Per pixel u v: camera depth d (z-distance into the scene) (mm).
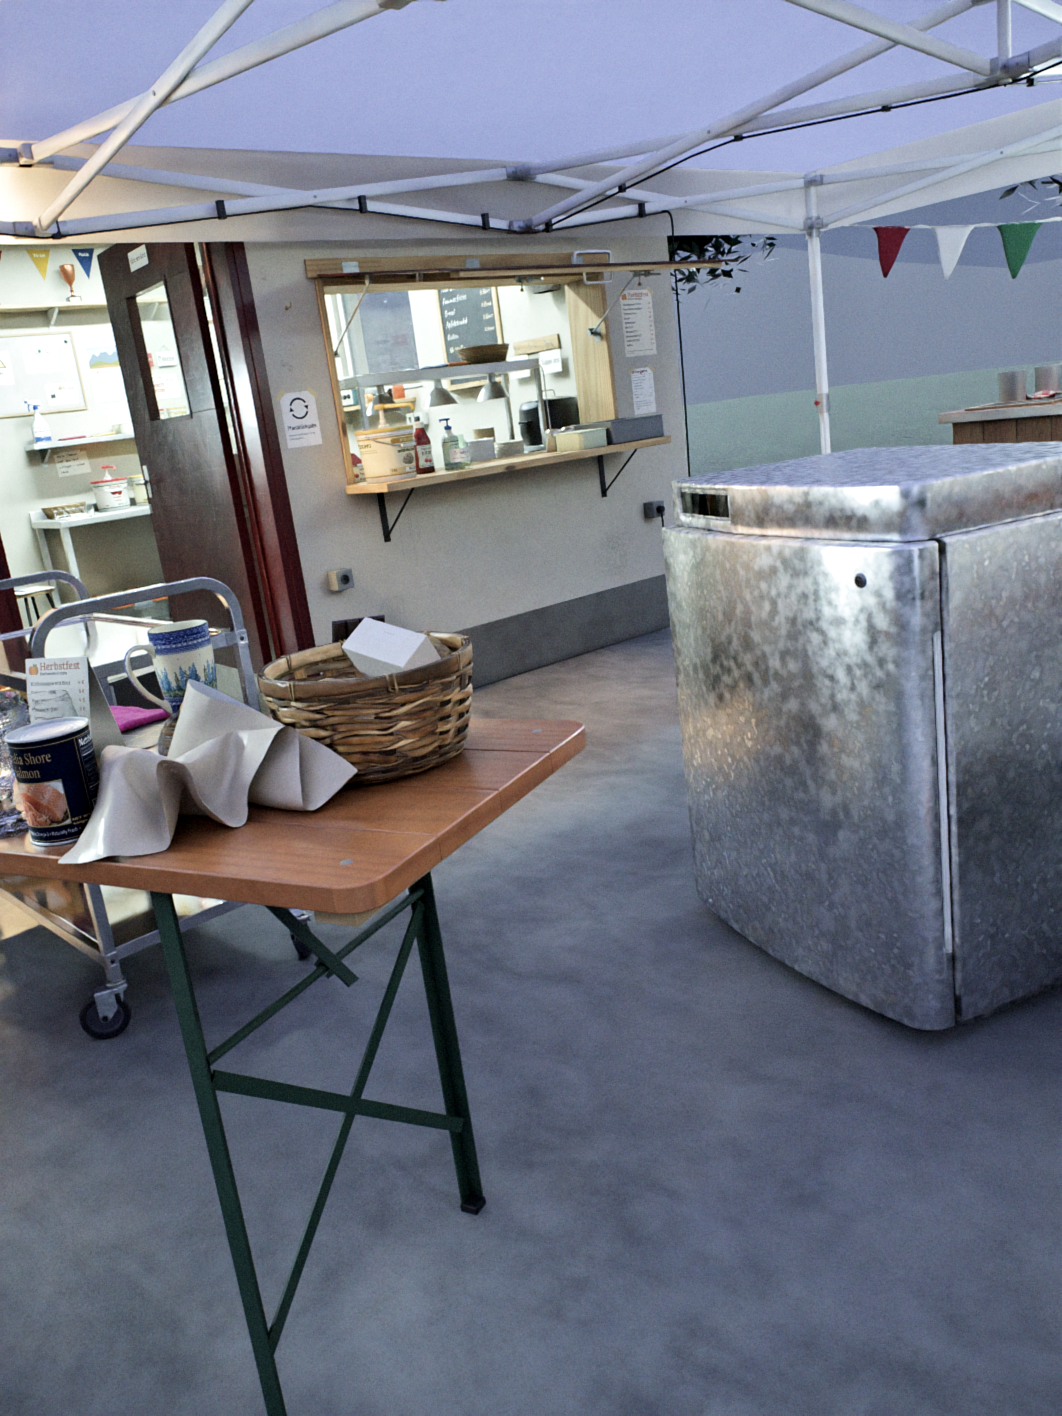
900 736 1799
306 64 3344
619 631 5394
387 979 2422
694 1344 1399
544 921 2597
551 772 1294
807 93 4636
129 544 7542
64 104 3192
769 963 2281
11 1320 1587
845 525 1823
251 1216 1736
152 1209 1782
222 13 2235
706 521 2178
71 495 7267
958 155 4965
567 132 4325
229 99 3398
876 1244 1519
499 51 3581
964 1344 1349
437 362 6602
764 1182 1664
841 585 1821
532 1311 1483
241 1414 1384
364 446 4229
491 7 3345
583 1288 1510
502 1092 1967
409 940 1537
